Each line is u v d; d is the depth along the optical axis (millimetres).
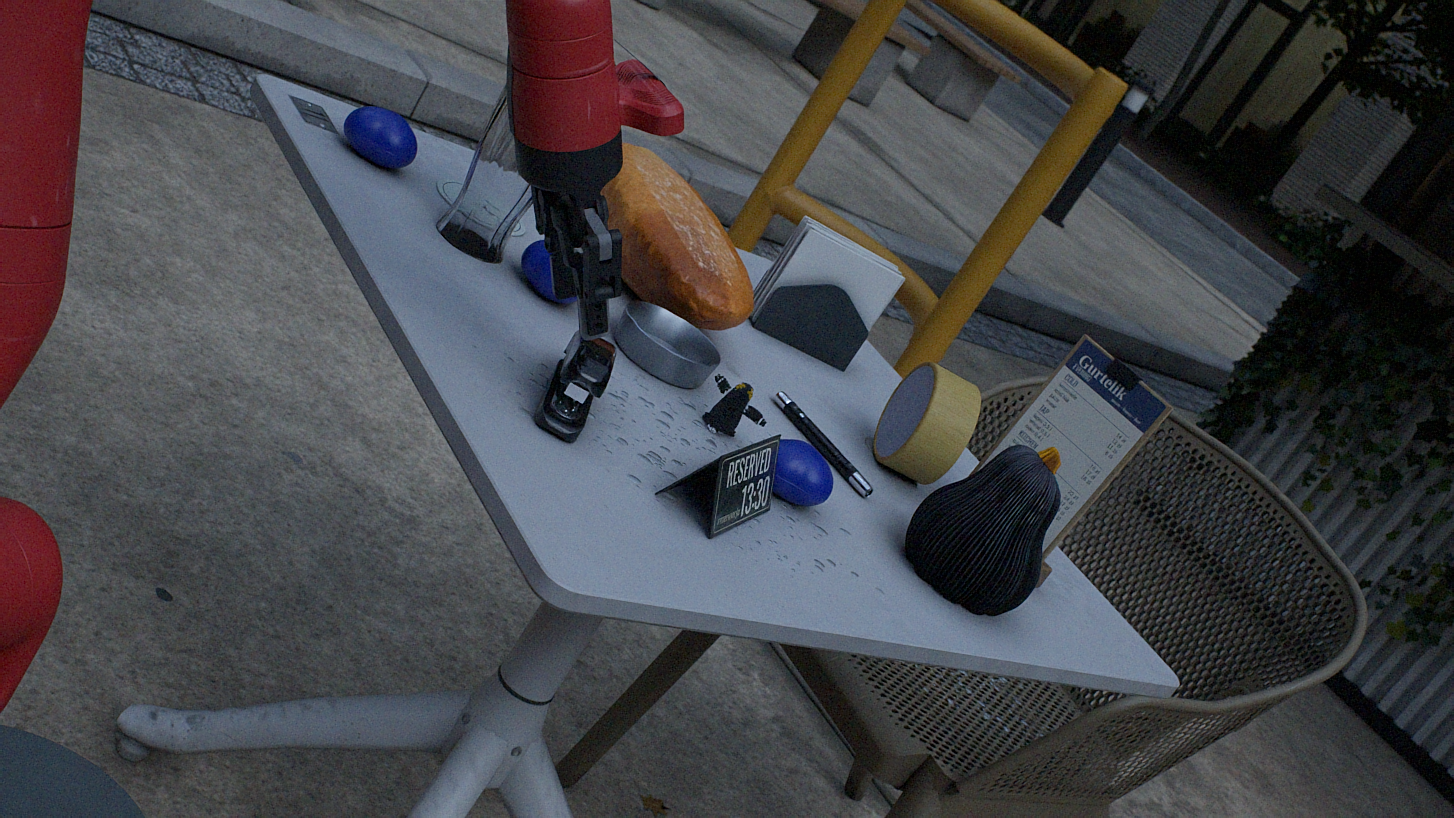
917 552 1369
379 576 2325
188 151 3212
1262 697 1798
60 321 2421
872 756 1786
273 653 2045
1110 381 1476
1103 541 2199
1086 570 2197
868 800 2567
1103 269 8656
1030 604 1467
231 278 2852
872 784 2617
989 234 3514
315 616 2160
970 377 5158
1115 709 1683
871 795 2585
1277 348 4633
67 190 872
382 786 1949
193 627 2001
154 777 1754
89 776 1287
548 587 1027
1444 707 4277
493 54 5216
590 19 1041
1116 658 1474
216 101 3510
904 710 1836
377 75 4017
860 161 7301
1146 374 6830
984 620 1372
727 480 1206
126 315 2543
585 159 1094
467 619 2359
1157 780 3279
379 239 1332
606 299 1143
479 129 4285
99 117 3111
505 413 1188
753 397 1518
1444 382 4282
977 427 2214
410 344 1201
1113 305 7860
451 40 5069
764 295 1701
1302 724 4096
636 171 1587
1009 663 1335
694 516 1221
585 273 1126
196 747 1721
